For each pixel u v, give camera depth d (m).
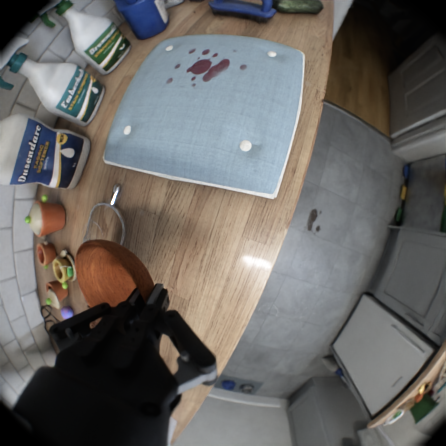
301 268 1.152
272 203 0.236
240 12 0.171
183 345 0.087
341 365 0.928
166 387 0.058
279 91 0.185
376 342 0.733
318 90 0.211
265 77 0.181
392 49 0.763
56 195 0.265
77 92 0.167
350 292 1.141
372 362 0.665
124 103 0.201
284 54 0.179
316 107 0.215
